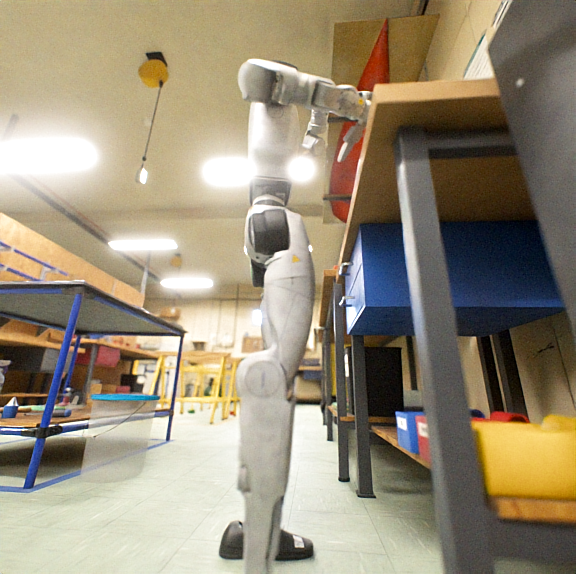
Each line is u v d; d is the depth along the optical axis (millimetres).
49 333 3982
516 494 373
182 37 2732
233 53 2850
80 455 1516
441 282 456
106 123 3656
